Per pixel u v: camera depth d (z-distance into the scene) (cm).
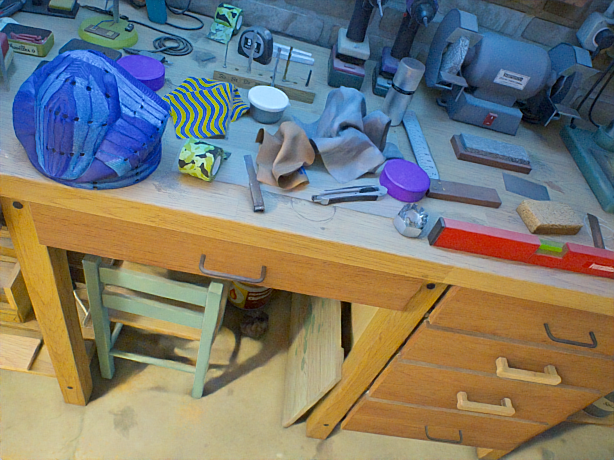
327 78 103.8
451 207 83.0
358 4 95.3
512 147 97.7
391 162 82.0
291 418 133.7
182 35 100.7
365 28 98.1
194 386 132.5
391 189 79.3
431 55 105.1
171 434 129.9
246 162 69.2
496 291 77.4
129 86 61.4
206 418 135.3
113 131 60.9
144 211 66.9
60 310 93.4
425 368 99.6
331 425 131.1
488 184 91.2
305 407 127.5
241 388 144.1
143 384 137.3
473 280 75.5
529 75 97.5
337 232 71.3
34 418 123.6
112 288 122.4
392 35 113.0
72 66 58.2
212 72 93.4
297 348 147.7
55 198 65.7
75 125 58.4
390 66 100.3
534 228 82.9
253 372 148.6
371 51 115.8
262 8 109.2
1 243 131.7
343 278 78.0
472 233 72.4
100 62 59.5
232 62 98.1
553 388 104.4
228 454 130.1
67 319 97.8
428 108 106.3
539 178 97.9
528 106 110.4
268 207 71.2
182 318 108.8
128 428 128.0
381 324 94.7
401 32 100.1
